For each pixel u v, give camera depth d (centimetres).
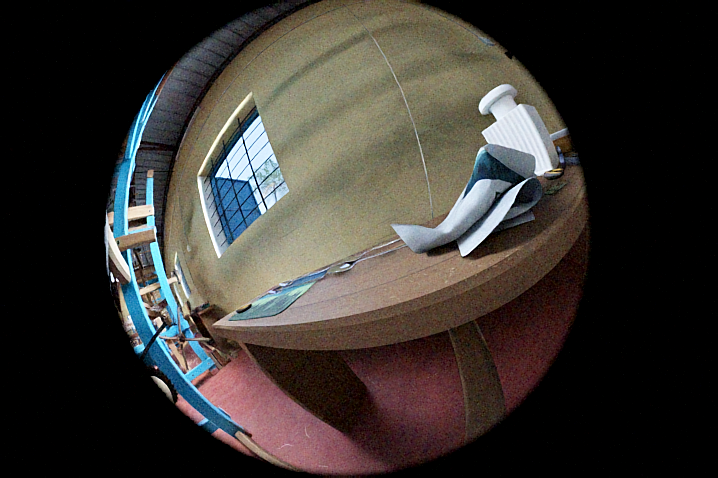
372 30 40.0
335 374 35.1
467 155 47.0
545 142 6.9
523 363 13.7
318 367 32.2
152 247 61.4
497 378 6.1
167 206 212.2
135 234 18.6
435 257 11.8
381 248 26.3
